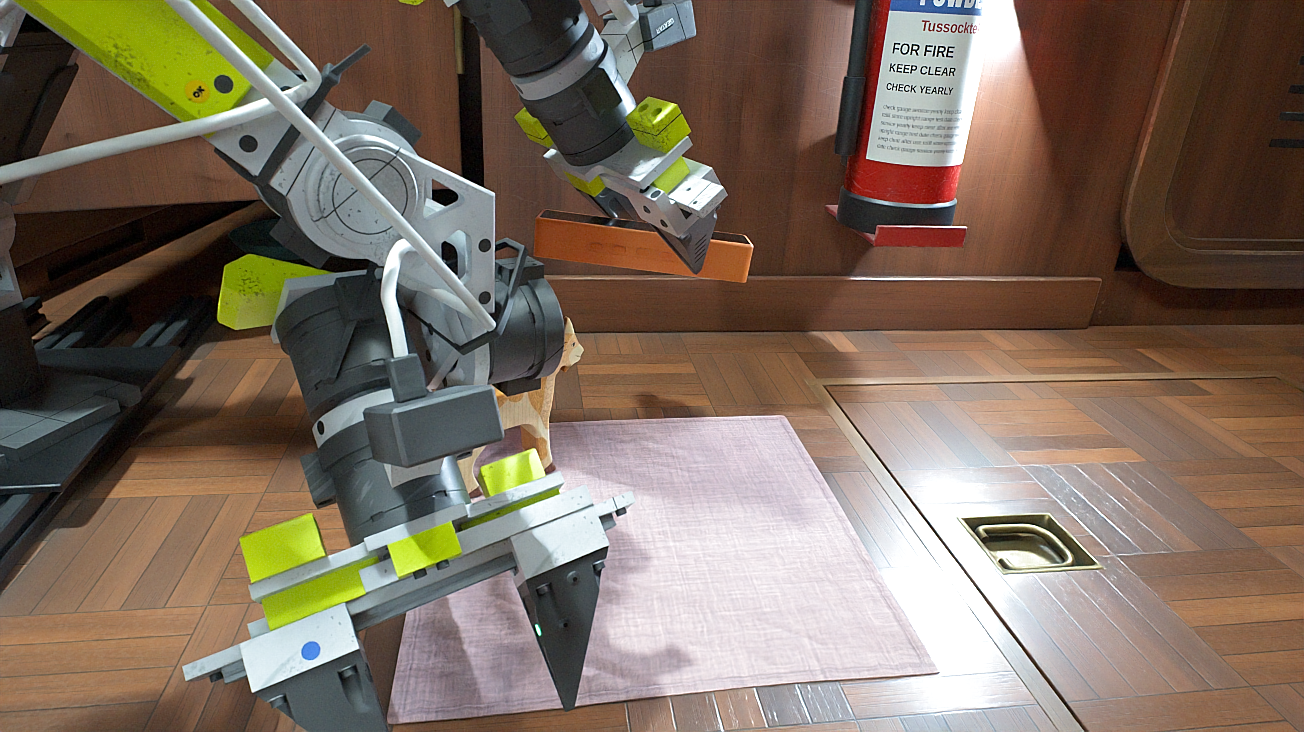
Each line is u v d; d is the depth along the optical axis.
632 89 0.811
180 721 0.409
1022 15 0.837
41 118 0.530
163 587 0.496
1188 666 0.480
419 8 0.766
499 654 0.459
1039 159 0.905
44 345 0.729
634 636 0.478
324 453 0.368
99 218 0.975
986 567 0.556
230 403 0.712
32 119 0.527
